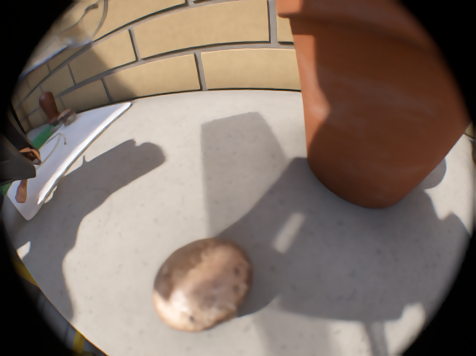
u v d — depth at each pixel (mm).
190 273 62
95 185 151
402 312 57
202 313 53
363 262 86
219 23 203
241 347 64
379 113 59
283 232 107
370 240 94
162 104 267
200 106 240
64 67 265
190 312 53
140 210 127
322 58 66
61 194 148
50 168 183
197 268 63
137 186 145
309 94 94
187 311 53
